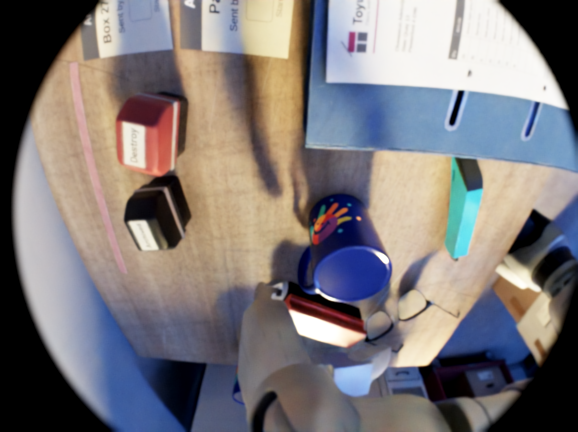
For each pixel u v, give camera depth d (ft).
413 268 1.265
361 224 0.846
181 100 0.825
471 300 1.430
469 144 0.669
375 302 1.402
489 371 6.262
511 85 0.566
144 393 1.889
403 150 0.679
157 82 0.790
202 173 0.971
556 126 0.630
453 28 0.505
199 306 1.403
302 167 0.964
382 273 0.817
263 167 0.962
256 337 0.565
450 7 0.481
